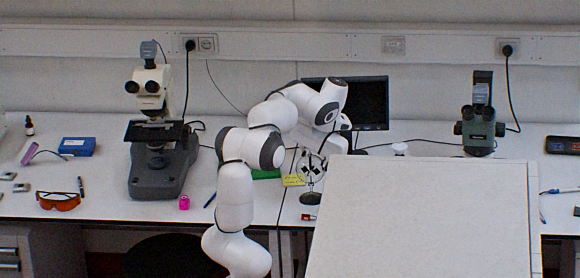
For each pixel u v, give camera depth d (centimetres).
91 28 511.4
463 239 259.8
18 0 517.7
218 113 530.6
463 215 267.0
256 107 416.4
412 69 511.4
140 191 475.7
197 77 524.1
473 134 457.1
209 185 485.6
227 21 508.5
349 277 250.6
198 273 487.2
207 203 473.6
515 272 249.8
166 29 507.7
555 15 494.1
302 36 502.1
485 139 456.9
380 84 478.1
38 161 505.4
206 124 524.6
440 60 500.2
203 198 478.2
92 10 515.9
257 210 470.0
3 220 474.3
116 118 531.8
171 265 492.3
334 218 267.9
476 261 253.3
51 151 502.9
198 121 525.6
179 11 511.7
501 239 259.2
